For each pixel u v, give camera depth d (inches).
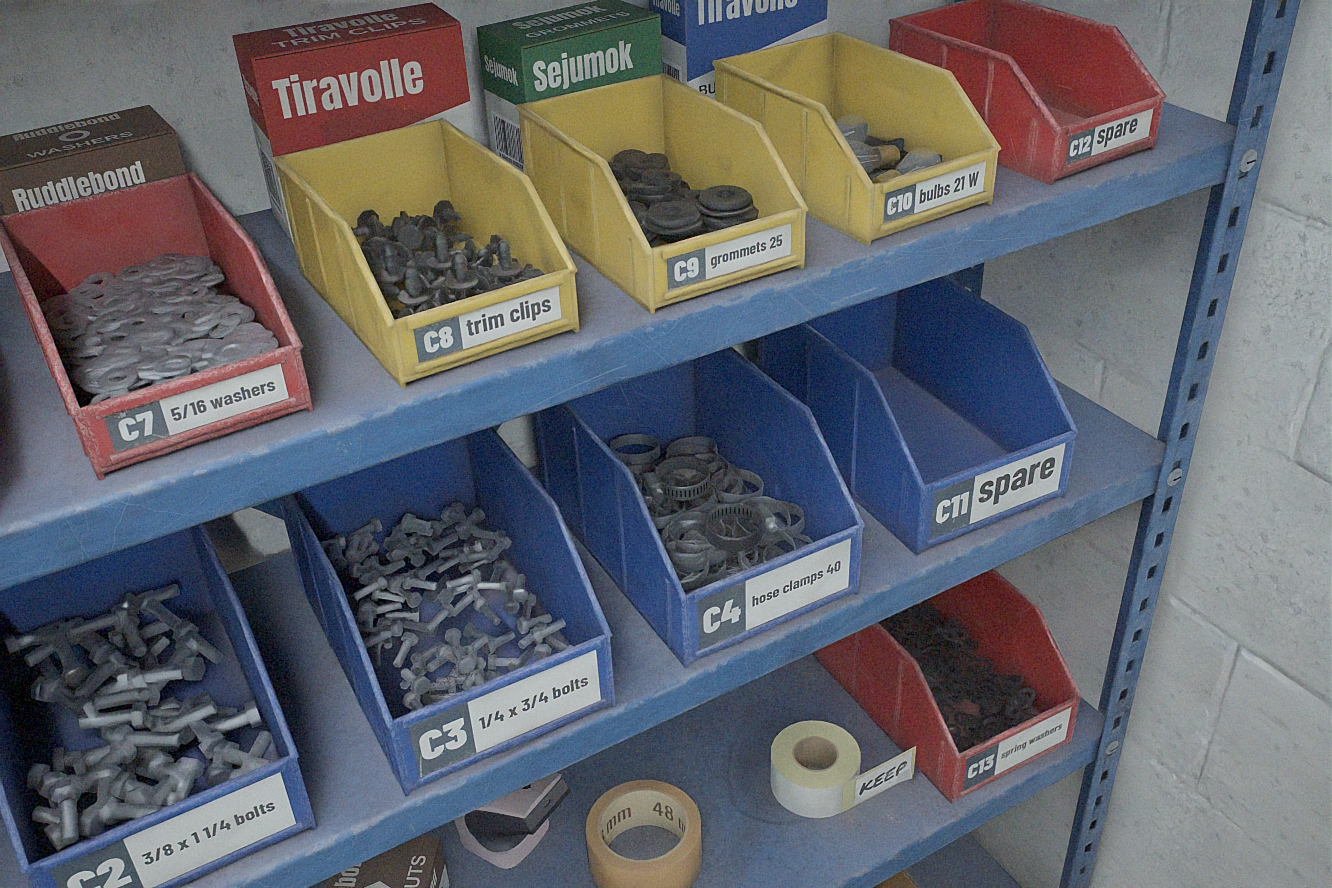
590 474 36.15
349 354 26.87
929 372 44.47
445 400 25.63
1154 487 41.74
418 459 37.36
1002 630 50.01
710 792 47.03
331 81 30.06
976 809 46.03
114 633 34.04
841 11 41.48
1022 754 46.87
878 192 29.70
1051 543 51.93
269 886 29.50
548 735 32.36
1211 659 46.10
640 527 33.88
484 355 26.27
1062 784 56.48
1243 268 39.61
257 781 28.39
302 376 24.50
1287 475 40.63
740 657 34.61
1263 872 47.18
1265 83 34.31
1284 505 41.11
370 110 30.84
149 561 34.74
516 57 31.91
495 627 35.49
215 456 23.81
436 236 26.93
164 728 30.44
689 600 32.93
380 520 37.73
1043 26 36.41
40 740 32.53
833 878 43.72
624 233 27.74
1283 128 36.87
